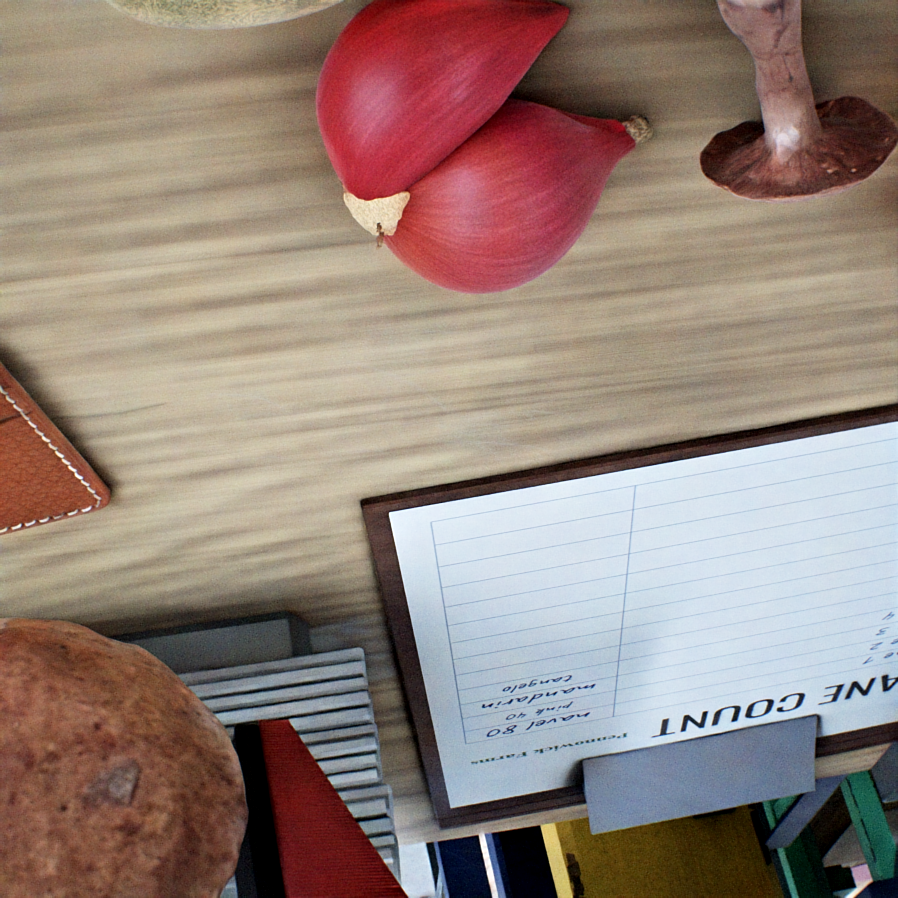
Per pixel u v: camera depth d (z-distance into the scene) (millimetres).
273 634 452
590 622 503
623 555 463
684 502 440
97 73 264
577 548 453
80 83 265
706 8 277
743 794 652
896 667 599
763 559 484
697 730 620
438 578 454
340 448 388
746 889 1353
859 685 609
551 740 598
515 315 351
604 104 295
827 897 2774
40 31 253
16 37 253
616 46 282
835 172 278
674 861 1366
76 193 290
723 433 416
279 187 299
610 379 382
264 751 120
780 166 282
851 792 2294
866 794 2292
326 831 111
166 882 101
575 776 643
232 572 436
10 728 105
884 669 598
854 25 287
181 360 343
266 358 348
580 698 563
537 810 678
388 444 390
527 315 352
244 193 299
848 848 3205
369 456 394
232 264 317
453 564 448
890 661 591
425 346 355
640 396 392
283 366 352
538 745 600
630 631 516
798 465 433
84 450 367
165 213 299
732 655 553
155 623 455
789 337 380
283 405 366
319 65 273
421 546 434
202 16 201
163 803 104
